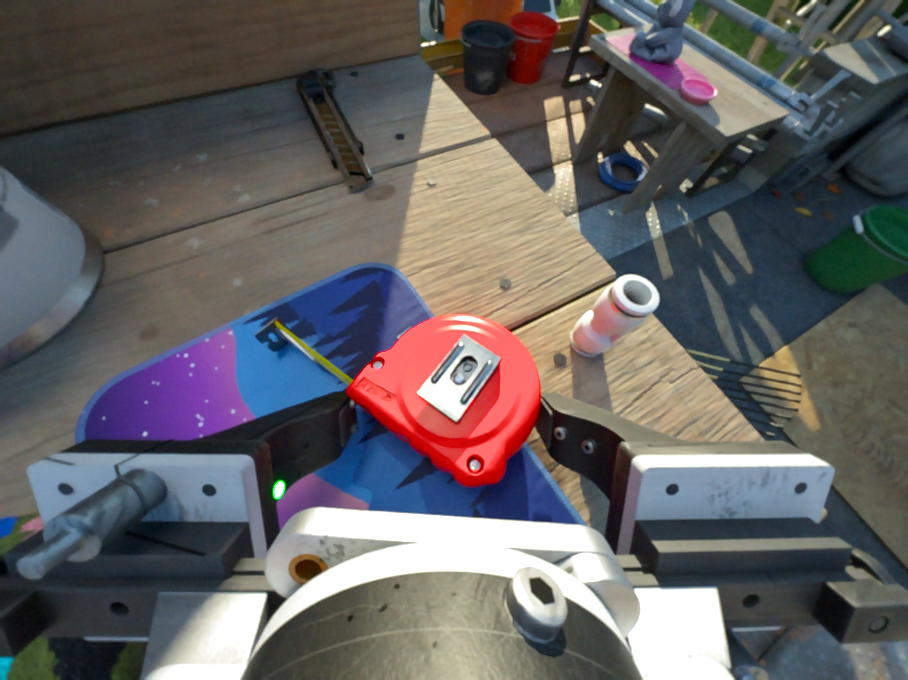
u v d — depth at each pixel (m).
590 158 1.602
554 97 1.832
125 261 0.179
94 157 0.214
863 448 1.027
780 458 0.067
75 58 0.202
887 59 1.221
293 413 0.110
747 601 0.061
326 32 0.253
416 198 0.216
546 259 0.200
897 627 0.055
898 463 1.012
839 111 1.092
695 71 1.153
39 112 0.213
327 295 0.177
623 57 1.164
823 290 1.327
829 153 1.680
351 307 0.175
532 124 1.700
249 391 0.151
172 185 0.207
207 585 0.056
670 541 0.061
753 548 0.060
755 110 1.066
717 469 0.064
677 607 0.054
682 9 1.034
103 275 0.174
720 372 1.124
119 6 0.194
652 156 1.649
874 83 1.121
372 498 0.135
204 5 0.211
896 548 0.902
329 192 0.213
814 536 0.062
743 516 0.067
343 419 0.121
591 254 0.205
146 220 0.193
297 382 0.155
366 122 0.249
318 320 0.170
